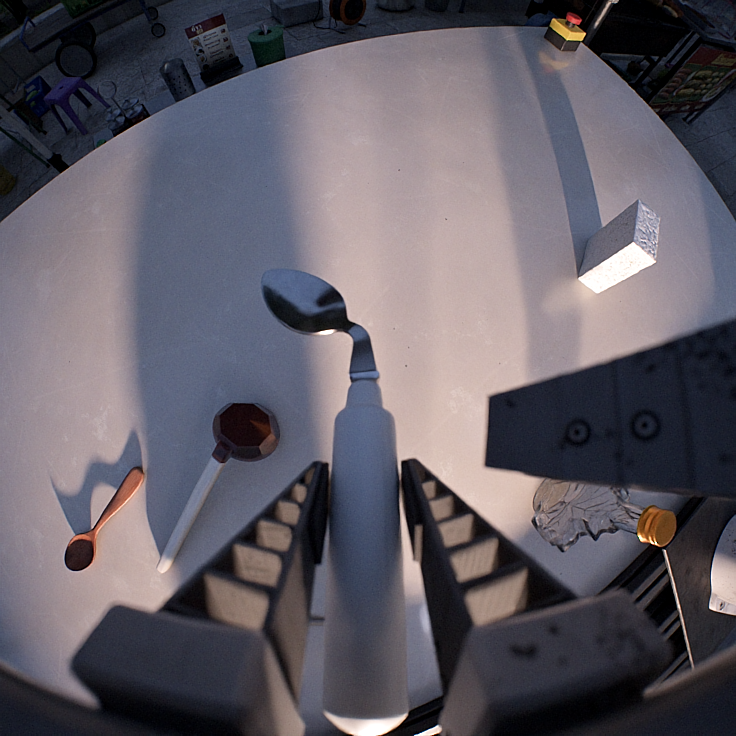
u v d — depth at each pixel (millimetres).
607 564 307
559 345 351
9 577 270
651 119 456
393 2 1602
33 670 244
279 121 397
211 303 346
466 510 64
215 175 377
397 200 375
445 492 74
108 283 348
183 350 337
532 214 381
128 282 349
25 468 302
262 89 411
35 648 253
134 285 348
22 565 276
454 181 385
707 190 429
